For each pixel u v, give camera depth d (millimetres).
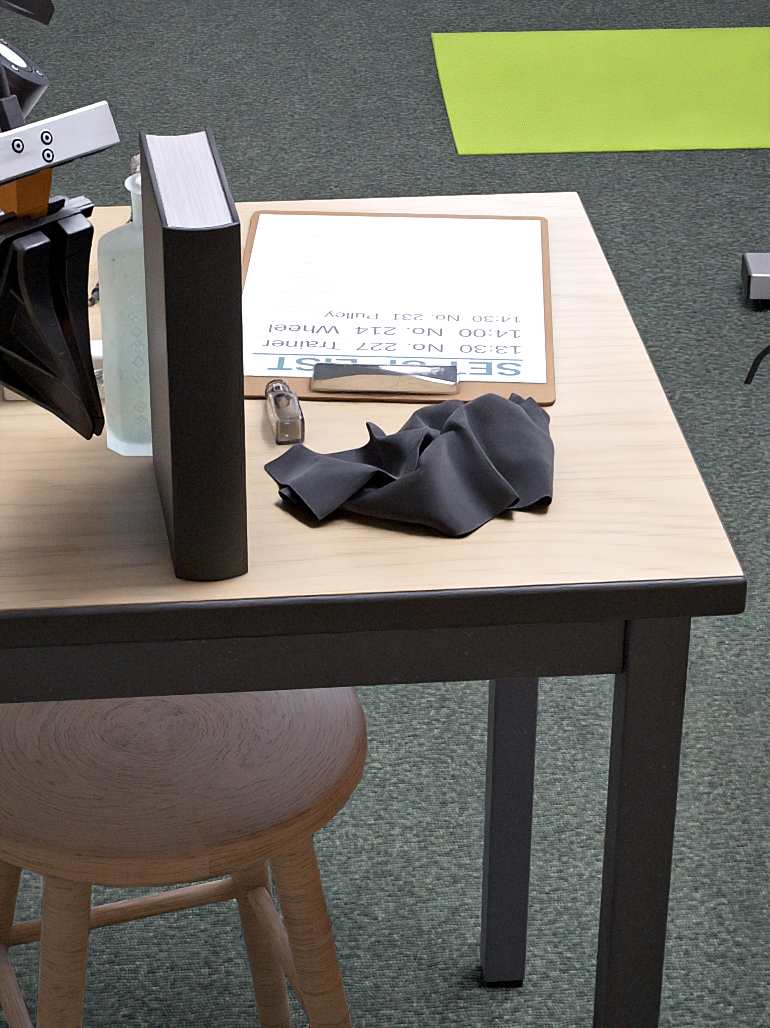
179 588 1459
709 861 2478
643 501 1553
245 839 1746
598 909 2411
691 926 2390
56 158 1381
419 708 2709
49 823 1759
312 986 1891
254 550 1497
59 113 4278
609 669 1540
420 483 1509
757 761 2627
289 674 1519
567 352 1736
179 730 1863
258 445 1613
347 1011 1917
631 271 3721
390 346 1732
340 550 1498
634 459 1601
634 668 1530
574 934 2378
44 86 1453
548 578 1472
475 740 2657
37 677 1502
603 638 1529
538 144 4155
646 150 4144
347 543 1505
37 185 1410
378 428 1595
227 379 1405
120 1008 2281
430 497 1509
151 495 1555
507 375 1694
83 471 1581
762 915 2405
